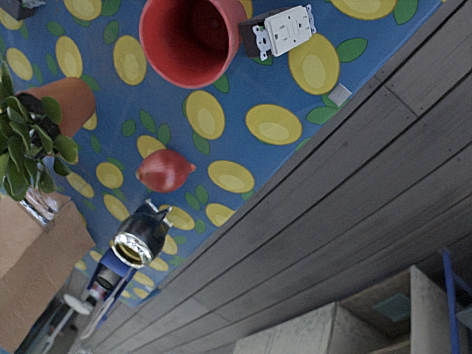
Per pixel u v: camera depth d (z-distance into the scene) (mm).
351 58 352
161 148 542
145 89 480
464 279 1398
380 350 1216
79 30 452
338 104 390
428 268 1437
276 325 2234
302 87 395
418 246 1383
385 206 1323
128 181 625
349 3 315
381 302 1576
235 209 569
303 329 1788
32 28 478
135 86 483
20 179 419
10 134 378
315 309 1950
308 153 1308
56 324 3650
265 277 1913
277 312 2117
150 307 2814
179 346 3215
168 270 779
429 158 1123
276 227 1625
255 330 2389
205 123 481
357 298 1625
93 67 487
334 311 1680
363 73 357
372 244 1473
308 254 1675
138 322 3195
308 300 1914
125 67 467
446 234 1288
